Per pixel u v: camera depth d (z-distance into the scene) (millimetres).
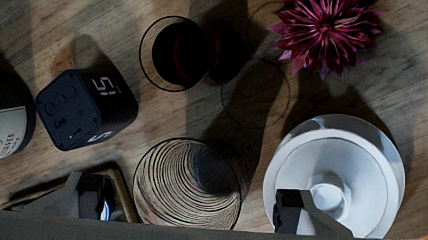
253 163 468
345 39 403
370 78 428
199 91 475
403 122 424
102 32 498
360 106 433
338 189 357
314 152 380
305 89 445
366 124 413
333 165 373
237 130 469
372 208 371
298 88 447
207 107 475
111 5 492
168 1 473
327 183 359
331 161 374
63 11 509
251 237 179
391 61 421
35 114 531
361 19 406
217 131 475
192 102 478
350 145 376
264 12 448
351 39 402
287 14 423
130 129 502
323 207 375
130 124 501
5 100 492
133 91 496
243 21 455
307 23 420
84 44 506
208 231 180
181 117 484
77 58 510
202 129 479
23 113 512
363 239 185
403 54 417
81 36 506
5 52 537
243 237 178
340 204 371
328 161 374
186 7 469
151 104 491
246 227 478
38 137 537
